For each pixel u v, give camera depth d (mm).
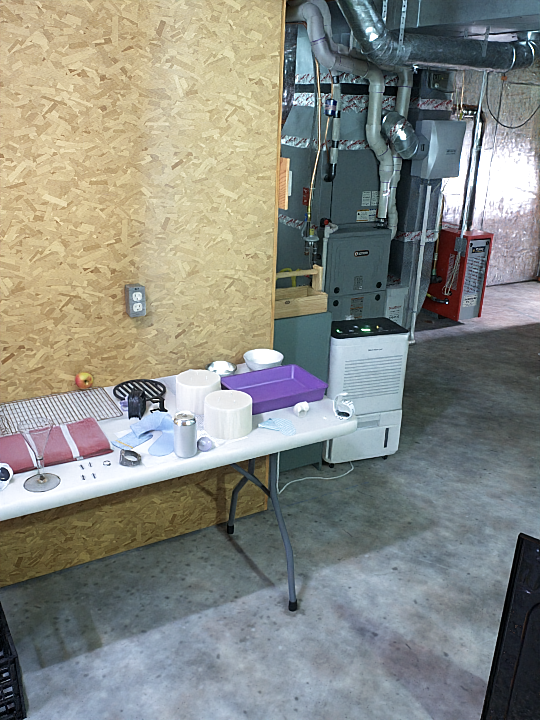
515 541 2814
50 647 2194
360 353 3070
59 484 1760
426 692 2077
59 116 1995
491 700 1780
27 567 2460
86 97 2014
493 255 6629
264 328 2617
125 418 2130
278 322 2877
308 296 2930
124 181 2155
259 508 2927
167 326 2407
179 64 2116
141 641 2231
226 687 2069
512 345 5129
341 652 2216
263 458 2841
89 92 2013
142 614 2347
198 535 2780
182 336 2451
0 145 1944
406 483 3215
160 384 2347
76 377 2266
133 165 2152
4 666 1851
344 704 2025
